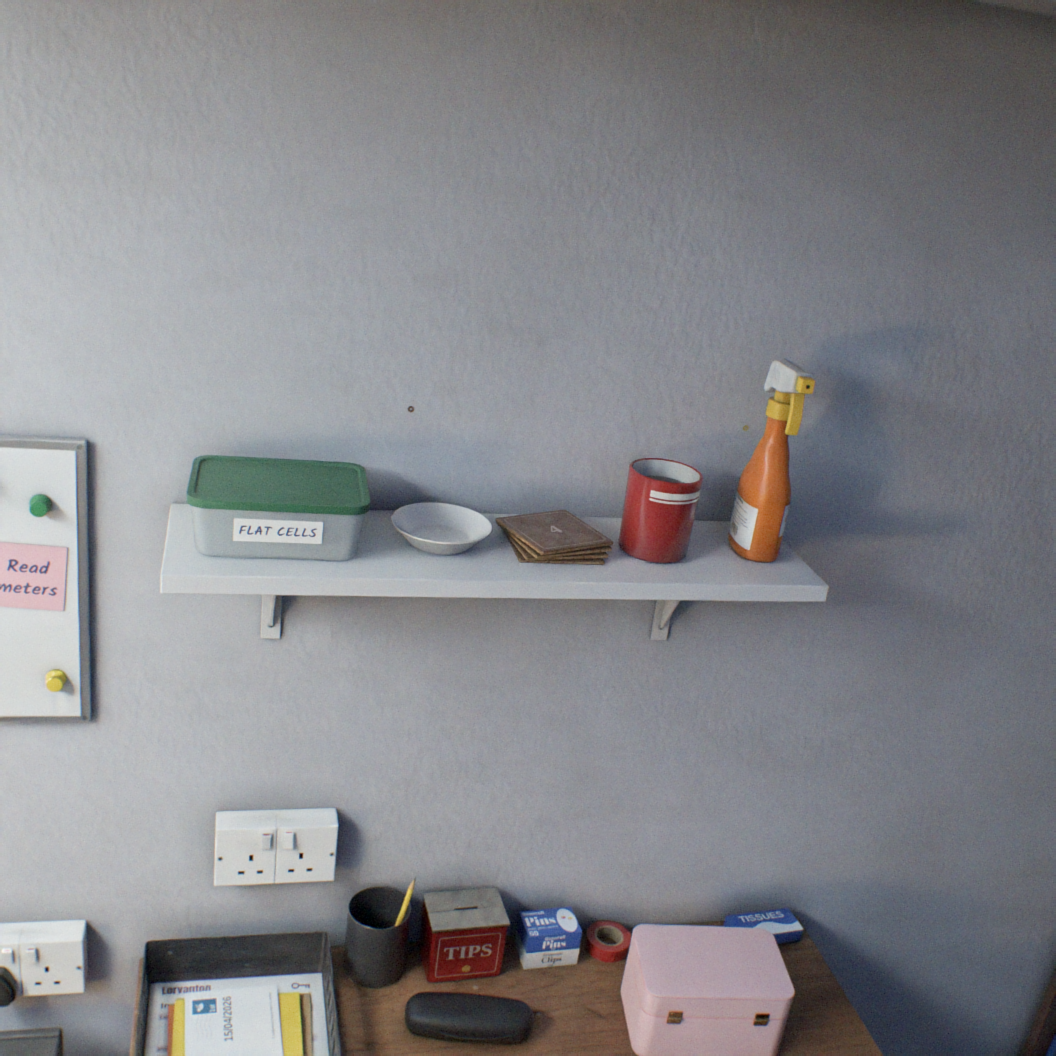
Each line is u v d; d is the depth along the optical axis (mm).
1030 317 1410
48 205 1106
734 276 1299
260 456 1253
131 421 1206
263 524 1127
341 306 1210
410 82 1140
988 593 1563
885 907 1757
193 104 1102
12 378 1161
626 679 1479
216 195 1139
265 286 1184
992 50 1265
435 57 1136
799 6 1198
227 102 1108
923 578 1527
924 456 1452
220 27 1081
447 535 1245
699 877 1642
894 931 1783
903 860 1726
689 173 1241
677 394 1340
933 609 1551
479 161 1185
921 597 1539
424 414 1278
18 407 1173
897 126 1274
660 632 1457
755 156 1250
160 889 1440
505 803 1511
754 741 1568
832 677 1556
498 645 1415
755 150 1248
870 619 1533
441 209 1195
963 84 1273
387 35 1118
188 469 1240
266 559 1150
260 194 1148
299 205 1161
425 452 1296
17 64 1053
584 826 1557
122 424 1205
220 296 1178
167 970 1437
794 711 1564
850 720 1593
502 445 1314
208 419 1224
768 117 1237
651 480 1233
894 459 1444
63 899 1413
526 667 1437
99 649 1296
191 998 1392
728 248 1284
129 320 1166
